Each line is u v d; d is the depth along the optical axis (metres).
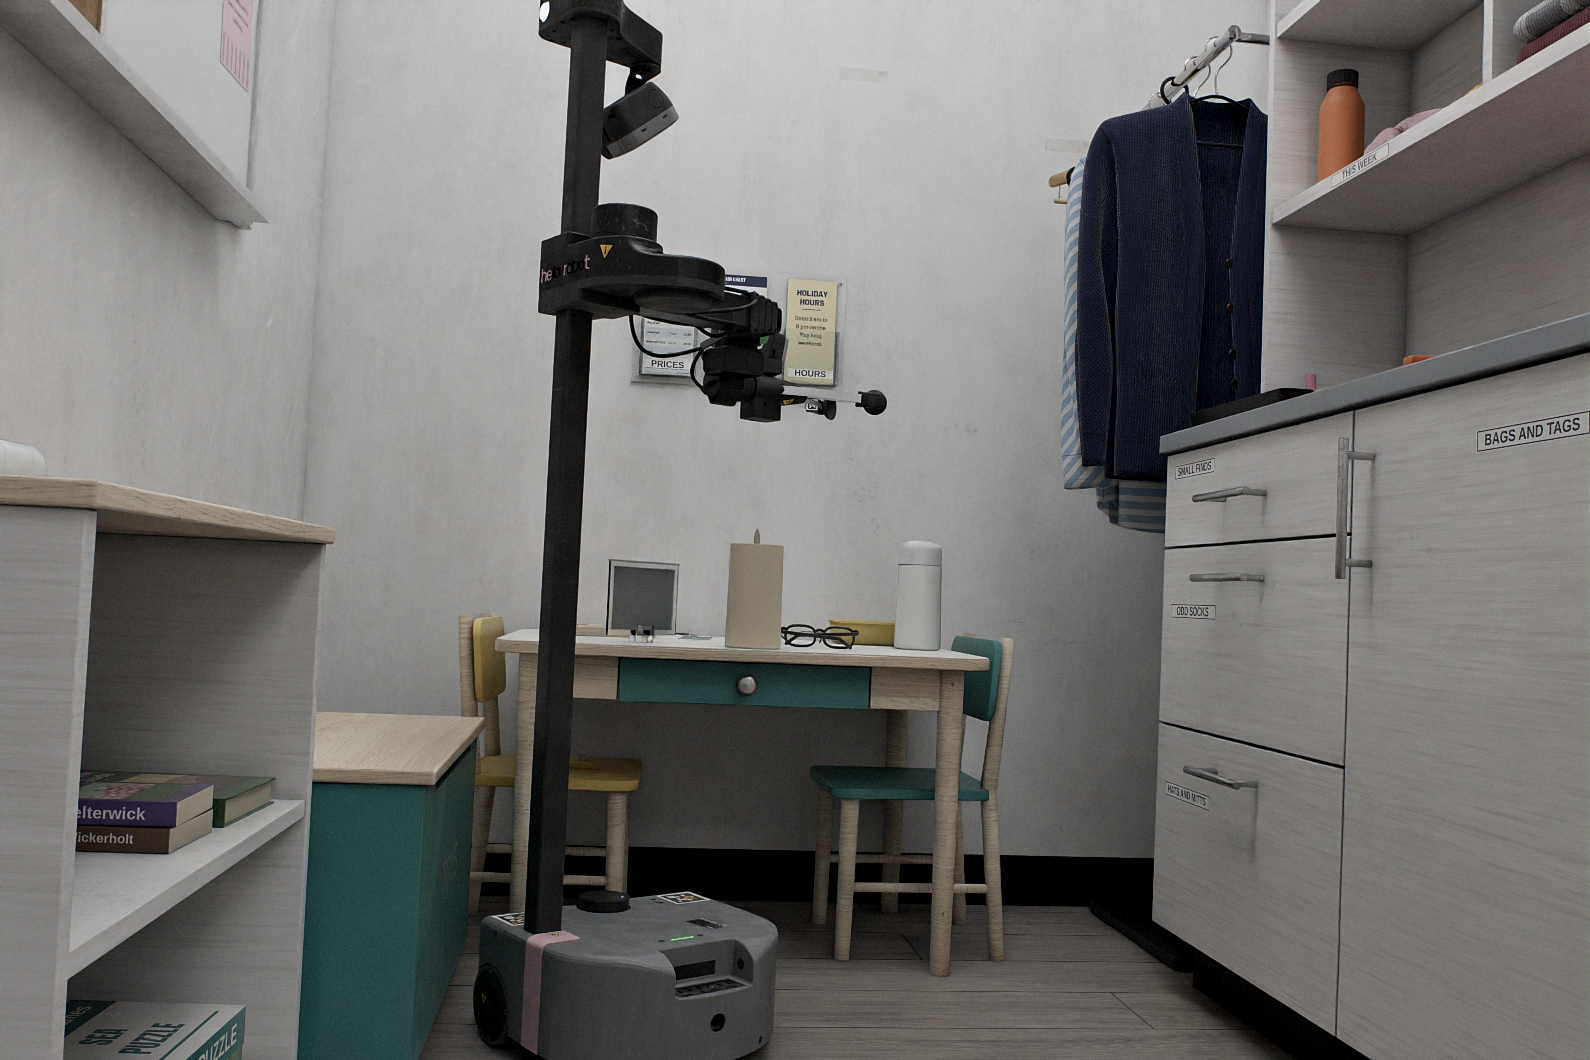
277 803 1.426
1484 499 1.371
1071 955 2.332
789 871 2.657
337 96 2.614
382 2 2.631
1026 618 2.737
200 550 1.453
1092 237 2.301
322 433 2.587
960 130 2.759
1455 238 2.120
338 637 2.576
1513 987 1.287
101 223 1.558
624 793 2.214
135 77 1.444
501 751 2.604
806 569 2.687
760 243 2.701
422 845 1.537
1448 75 2.159
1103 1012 2.008
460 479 2.614
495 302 2.635
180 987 1.433
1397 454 1.534
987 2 2.776
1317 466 1.716
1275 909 1.766
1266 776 1.811
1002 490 2.741
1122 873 2.737
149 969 1.430
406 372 2.610
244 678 1.453
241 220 1.977
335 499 2.585
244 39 2.010
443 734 1.888
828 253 2.717
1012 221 2.765
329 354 2.594
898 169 2.741
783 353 2.014
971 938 2.421
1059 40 2.792
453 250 2.629
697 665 2.141
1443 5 2.093
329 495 2.584
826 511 2.696
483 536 2.615
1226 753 1.935
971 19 2.771
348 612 2.580
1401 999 1.471
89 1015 1.333
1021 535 2.742
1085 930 2.519
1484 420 1.377
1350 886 1.587
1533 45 1.606
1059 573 2.748
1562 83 1.593
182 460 1.879
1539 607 1.279
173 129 1.578
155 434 1.769
